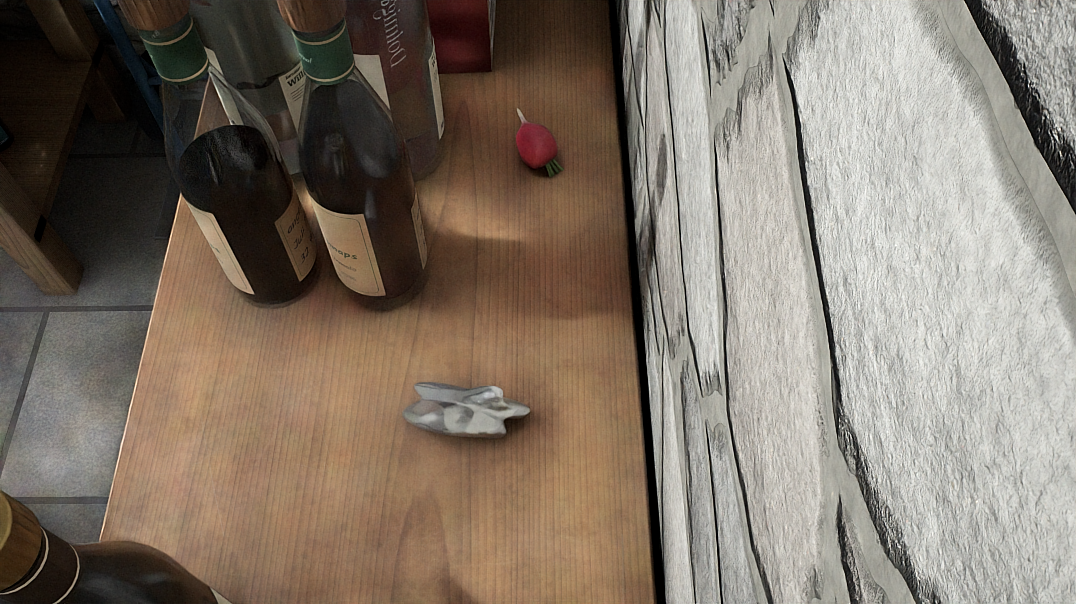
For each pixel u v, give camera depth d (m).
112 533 0.569
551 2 0.816
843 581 0.231
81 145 2.039
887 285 0.201
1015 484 0.147
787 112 0.277
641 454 0.593
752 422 0.327
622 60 0.774
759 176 0.313
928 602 0.181
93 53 1.908
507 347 0.635
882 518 0.205
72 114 1.823
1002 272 0.151
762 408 0.313
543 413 0.609
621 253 0.675
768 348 0.304
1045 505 0.138
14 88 1.862
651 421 0.611
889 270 0.199
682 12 0.466
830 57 0.237
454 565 0.557
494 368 0.627
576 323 0.645
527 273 0.667
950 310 0.170
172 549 0.563
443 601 0.546
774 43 0.291
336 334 0.642
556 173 0.715
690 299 0.454
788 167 0.277
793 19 0.269
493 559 0.559
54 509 1.602
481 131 0.738
